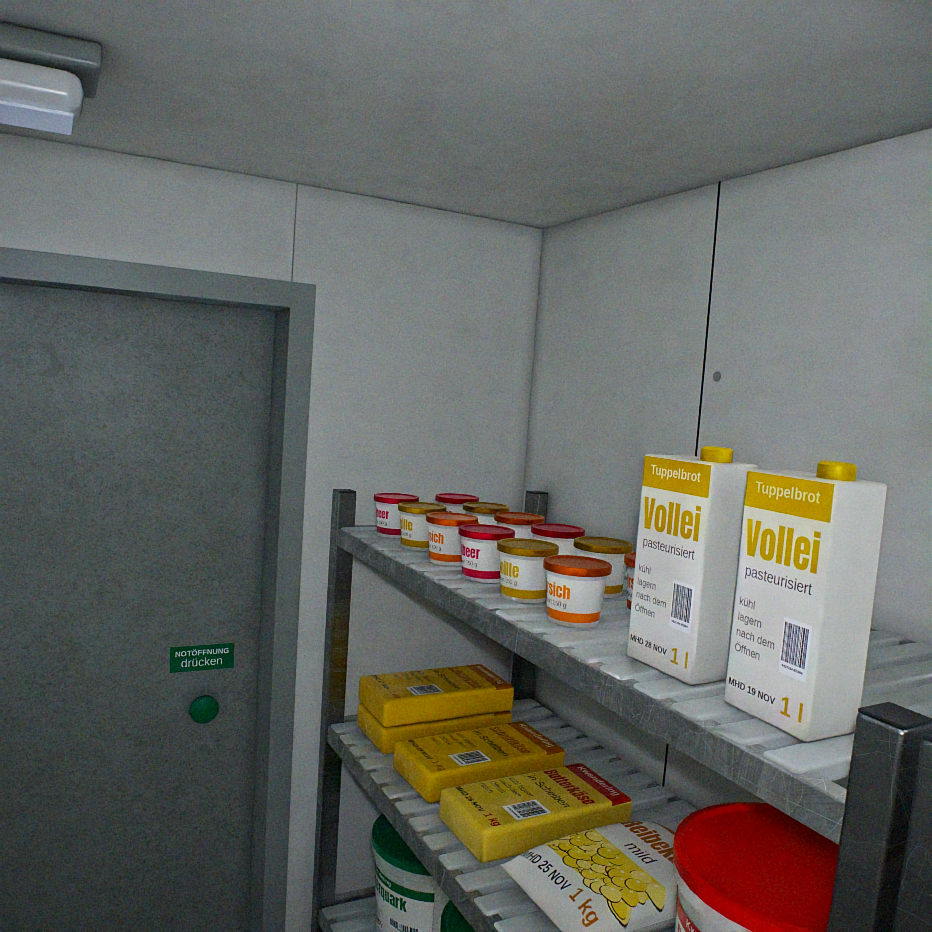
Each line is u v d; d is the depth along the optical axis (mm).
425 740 1303
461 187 1393
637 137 1065
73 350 1388
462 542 1084
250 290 1415
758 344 1166
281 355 1494
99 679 1465
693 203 1289
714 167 1169
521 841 1066
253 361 1534
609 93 919
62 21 811
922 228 944
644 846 1014
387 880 1364
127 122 1139
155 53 885
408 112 1031
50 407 1381
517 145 1137
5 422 1351
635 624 787
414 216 1544
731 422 1210
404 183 1391
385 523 1346
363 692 1420
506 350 1668
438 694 1381
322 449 1509
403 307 1553
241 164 1333
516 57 839
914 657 865
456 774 1206
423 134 1117
